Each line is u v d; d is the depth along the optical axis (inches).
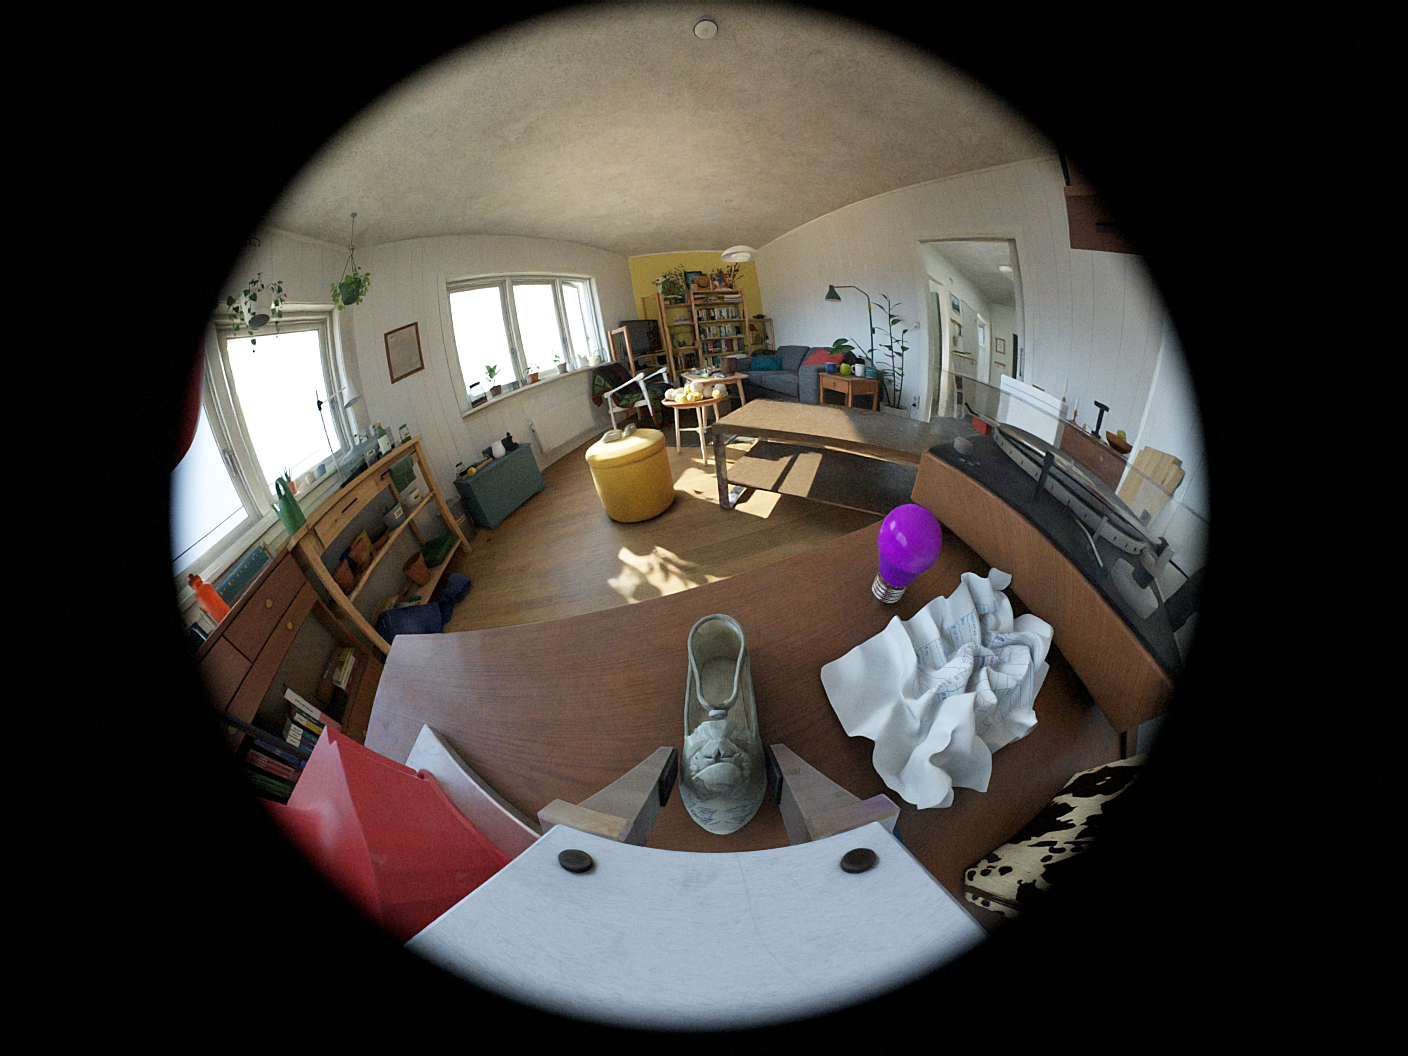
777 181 35.26
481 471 57.30
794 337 126.41
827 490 43.05
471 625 34.58
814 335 109.92
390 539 26.27
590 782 3.26
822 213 52.28
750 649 5.86
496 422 71.05
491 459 62.44
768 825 2.21
